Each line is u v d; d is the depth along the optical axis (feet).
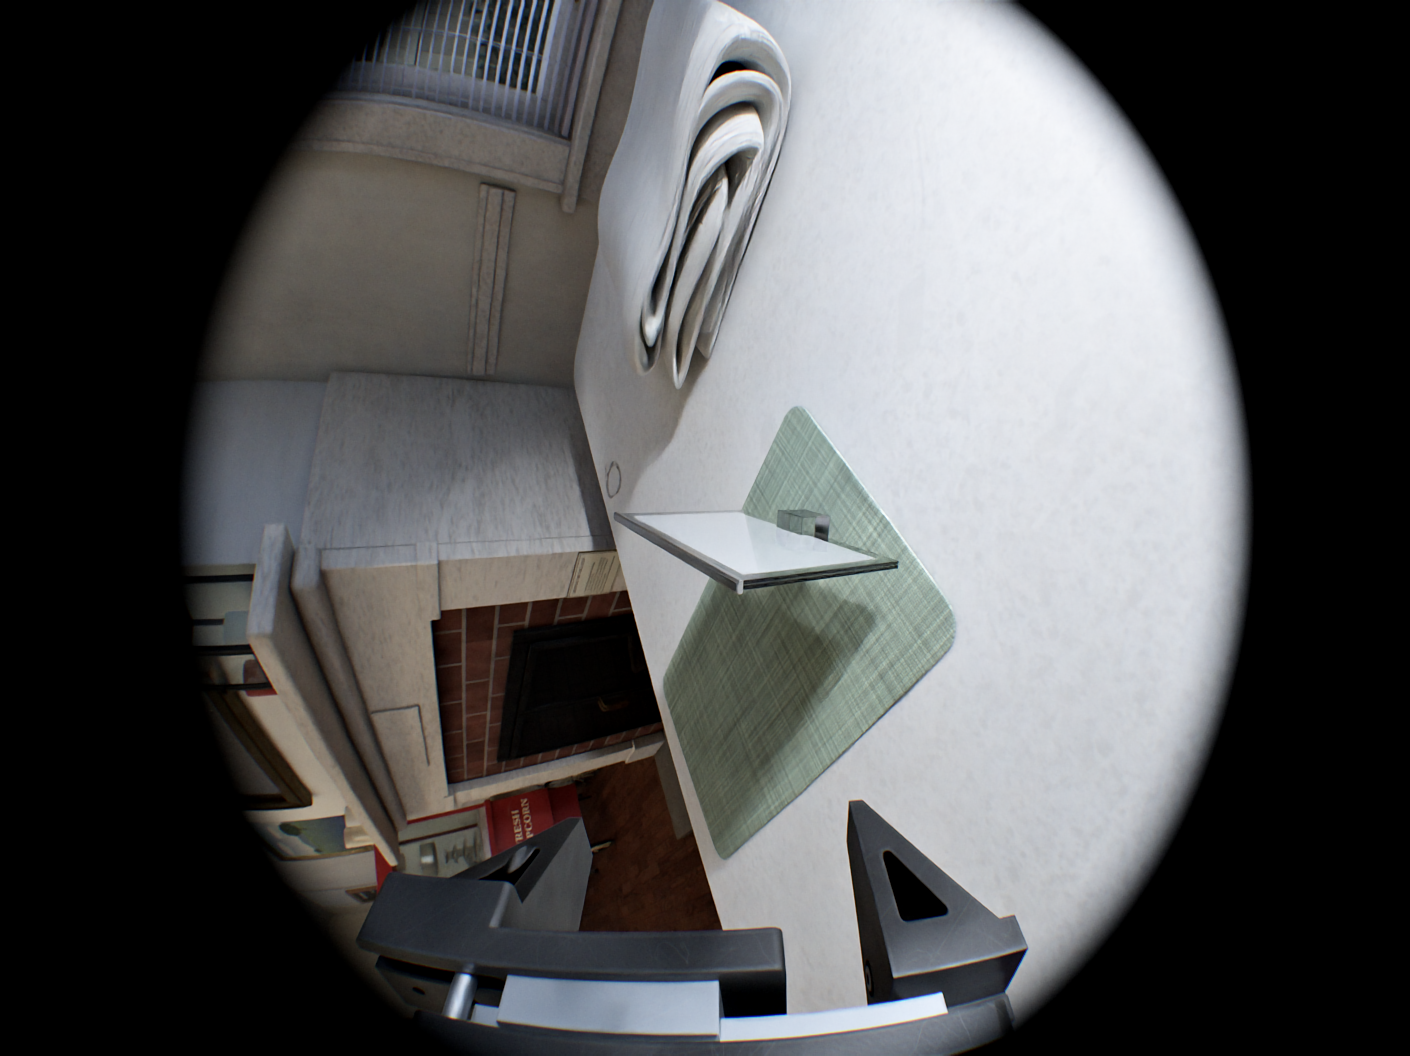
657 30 1.601
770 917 1.388
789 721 1.293
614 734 6.460
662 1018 0.232
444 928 0.270
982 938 0.305
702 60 1.113
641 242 1.513
